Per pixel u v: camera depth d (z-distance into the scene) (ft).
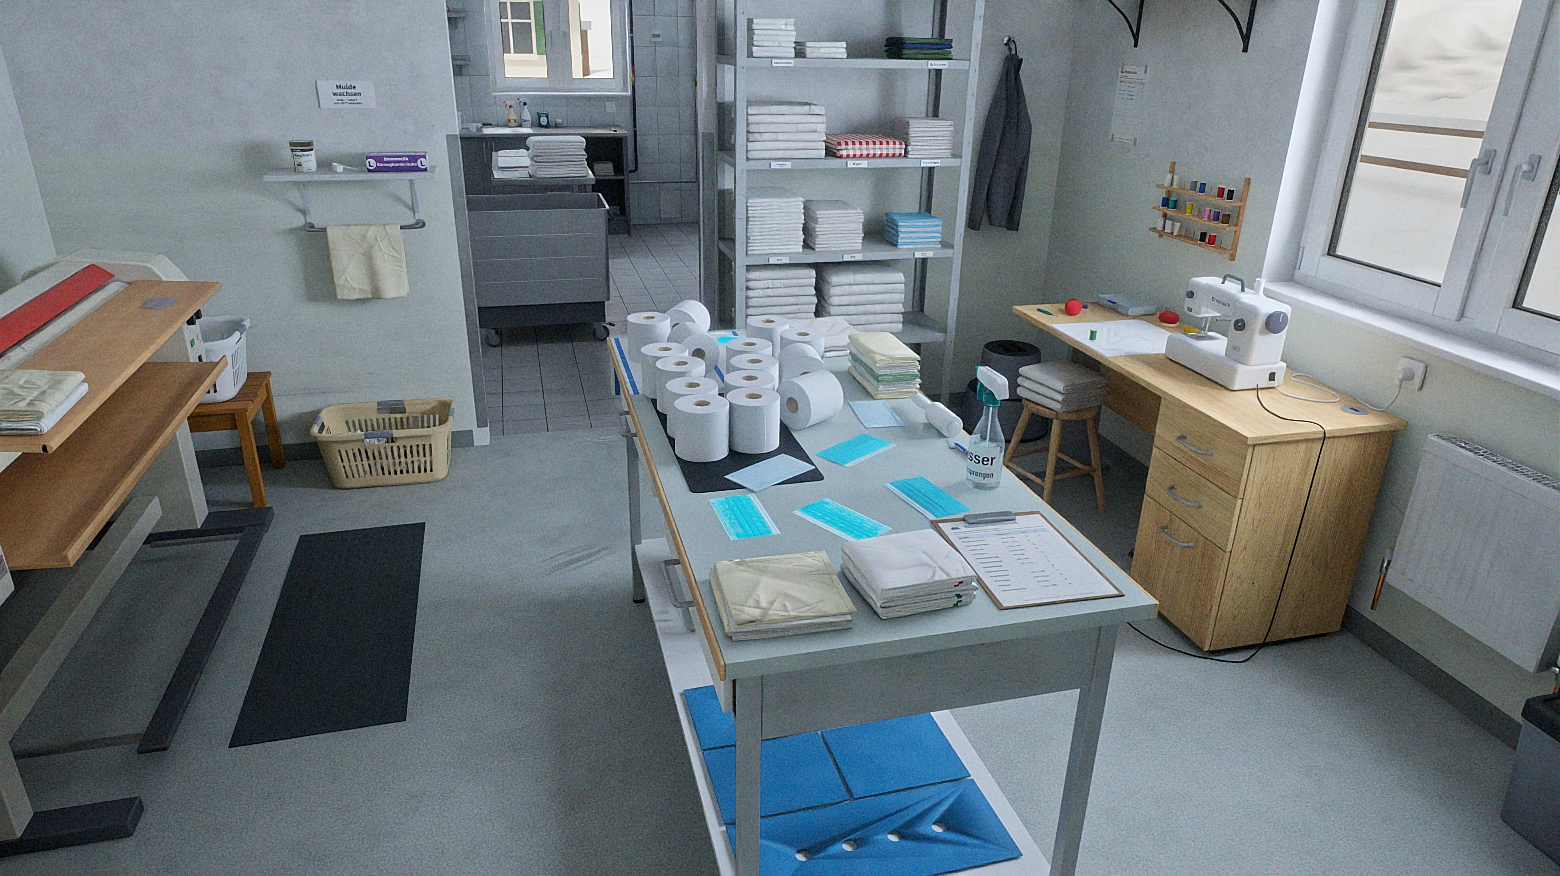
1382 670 9.862
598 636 10.148
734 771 7.289
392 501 12.883
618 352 9.306
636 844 7.594
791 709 5.217
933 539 5.625
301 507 12.677
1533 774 7.665
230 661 9.638
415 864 7.374
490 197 19.459
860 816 6.898
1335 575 10.001
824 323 9.870
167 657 9.679
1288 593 9.924
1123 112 13.591
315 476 13.536
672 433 7.399
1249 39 11.204
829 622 5.087
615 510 12.767
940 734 7.715
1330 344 10.439
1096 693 5.740
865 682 5.277
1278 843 7.727
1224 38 11.588
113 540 10.470
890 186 14.744
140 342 8.733
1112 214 14.039
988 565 5.731
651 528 12.332
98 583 9.756
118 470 8.404
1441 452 8.895
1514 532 8.312
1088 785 6.021
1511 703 8.798
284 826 7.694
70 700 9.048
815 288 14.769
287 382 13.585
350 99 12.465
